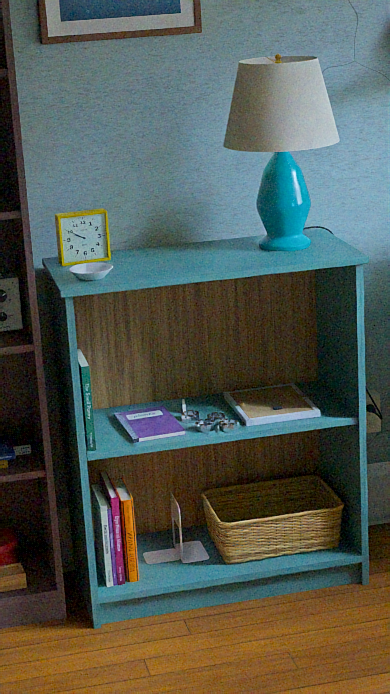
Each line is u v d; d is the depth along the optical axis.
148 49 3.505
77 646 3.429
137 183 3.598
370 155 3.726
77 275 3.289
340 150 3.702
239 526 3.580
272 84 3.314
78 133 3.525
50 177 3.540
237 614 3.542
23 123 3.485
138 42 3.495
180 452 3.801
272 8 3.550
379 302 3.856
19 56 3.436
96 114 3.522
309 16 3.578
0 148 3.448
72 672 3.309
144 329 3.675
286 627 3.462
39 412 3.422
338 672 3.240
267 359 3.783
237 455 3.844
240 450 3.842
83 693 3.214
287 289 3.738
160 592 3.524
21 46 3.430
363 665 3.264
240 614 3.542
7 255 3.530
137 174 3.591
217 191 3.655
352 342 3.493
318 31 3.595
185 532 3.835
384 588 3.635
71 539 3.825
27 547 3.773
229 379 3.773
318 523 3.634
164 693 3.194
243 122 3.360
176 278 3.279
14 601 3.521
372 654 3.311
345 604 3.562
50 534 3.545
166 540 3.792
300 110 3.323
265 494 3.829
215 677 3.250
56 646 3.435
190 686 3.217
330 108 3.410
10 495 3.719
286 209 3.445
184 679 3.249
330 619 3.489
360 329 3.444
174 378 3.735
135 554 3.539
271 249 3.492
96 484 3.616
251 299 3.722
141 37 3.493
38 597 3.534
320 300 3.723
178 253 3.524
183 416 3.552
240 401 3.642
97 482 3.769
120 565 3.532
